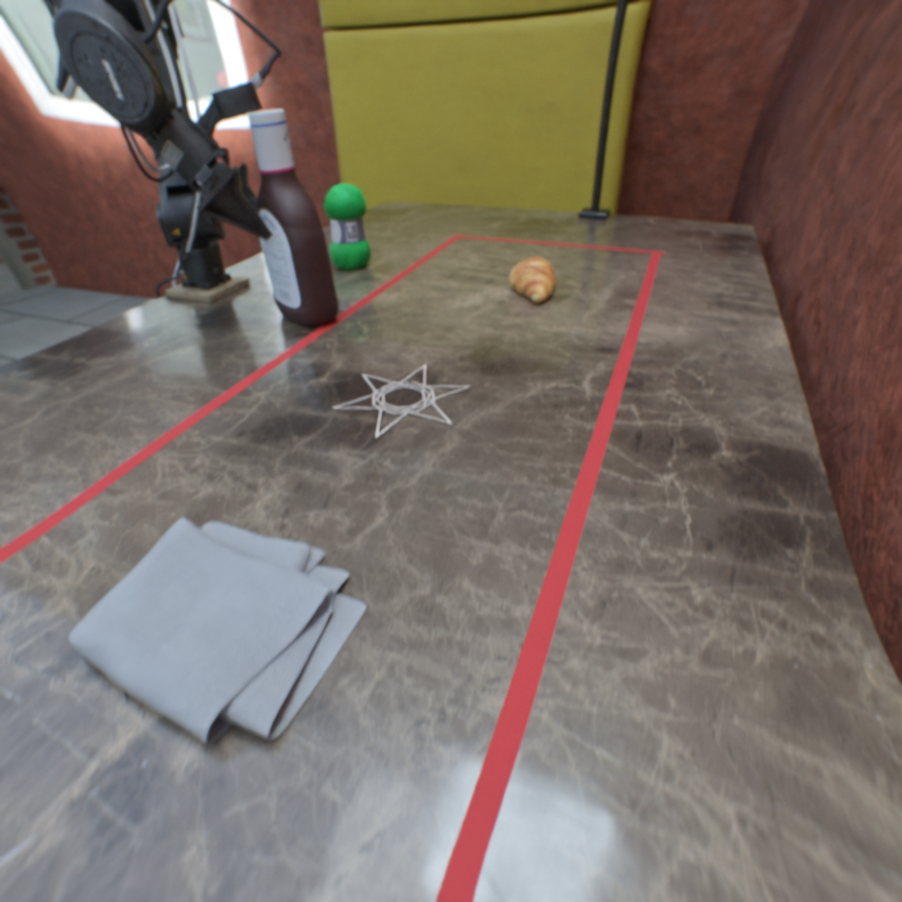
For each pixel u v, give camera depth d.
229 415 0.515
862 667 0.282
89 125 2.728
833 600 0.317
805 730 0.256
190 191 0.727
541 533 0.372
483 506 0.397
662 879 0.211
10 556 0.366
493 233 1.069
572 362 0.589
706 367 0.571
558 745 0.254
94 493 0.421
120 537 0.379
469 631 0.308
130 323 0.724
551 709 0.269
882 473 0.412
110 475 0.440
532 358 0.601
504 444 0.463
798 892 0.213
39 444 0.482
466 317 0.707
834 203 0.699
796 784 0.238
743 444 0.453
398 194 1.567
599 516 0.385
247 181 0.670
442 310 0.730
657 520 0.380
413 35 1.326
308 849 0.220
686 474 0.422
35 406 0.541
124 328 0.710
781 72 1.563
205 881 0.214
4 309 3.152
